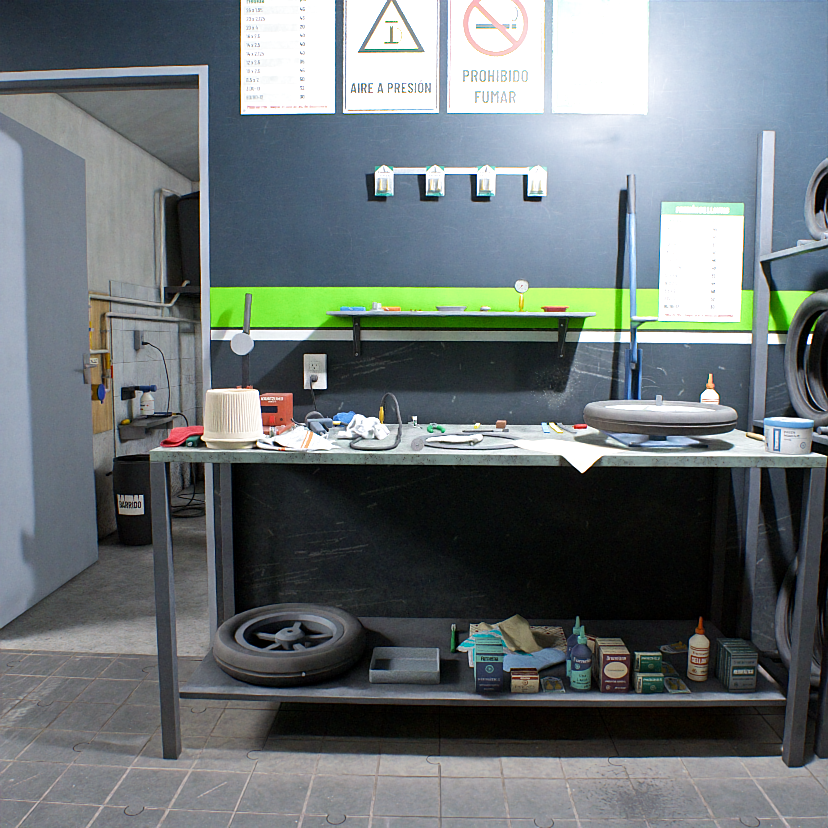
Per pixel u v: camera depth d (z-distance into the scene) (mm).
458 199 2418
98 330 4043
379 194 2402
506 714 2201
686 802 1754
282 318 2470
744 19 2336
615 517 2505
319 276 2454
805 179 2380
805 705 1872
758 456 1814
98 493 4088
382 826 1672
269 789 1810
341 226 2436
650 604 2531
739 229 2399
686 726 2117
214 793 1788
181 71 2399
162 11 2383
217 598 2570
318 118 2404
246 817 1696
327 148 2413
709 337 2438
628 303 2435
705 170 2387
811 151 2371
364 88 2389
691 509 2495
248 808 1731
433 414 2487
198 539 4141
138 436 4346
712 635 2353
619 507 2501
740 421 2462
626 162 2391
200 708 2216
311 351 2478
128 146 4423
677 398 2460
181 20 2384
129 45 2396
